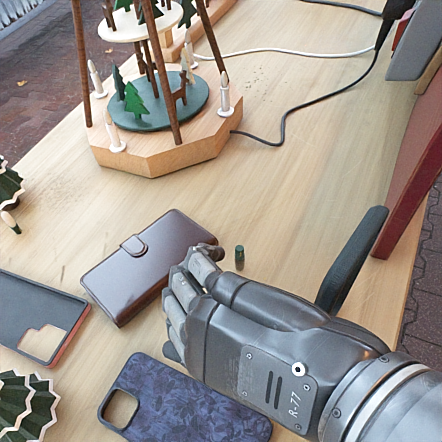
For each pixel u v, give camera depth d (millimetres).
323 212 418
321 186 443
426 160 262
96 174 536
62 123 641
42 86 2675
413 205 297
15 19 3490
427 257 1292
